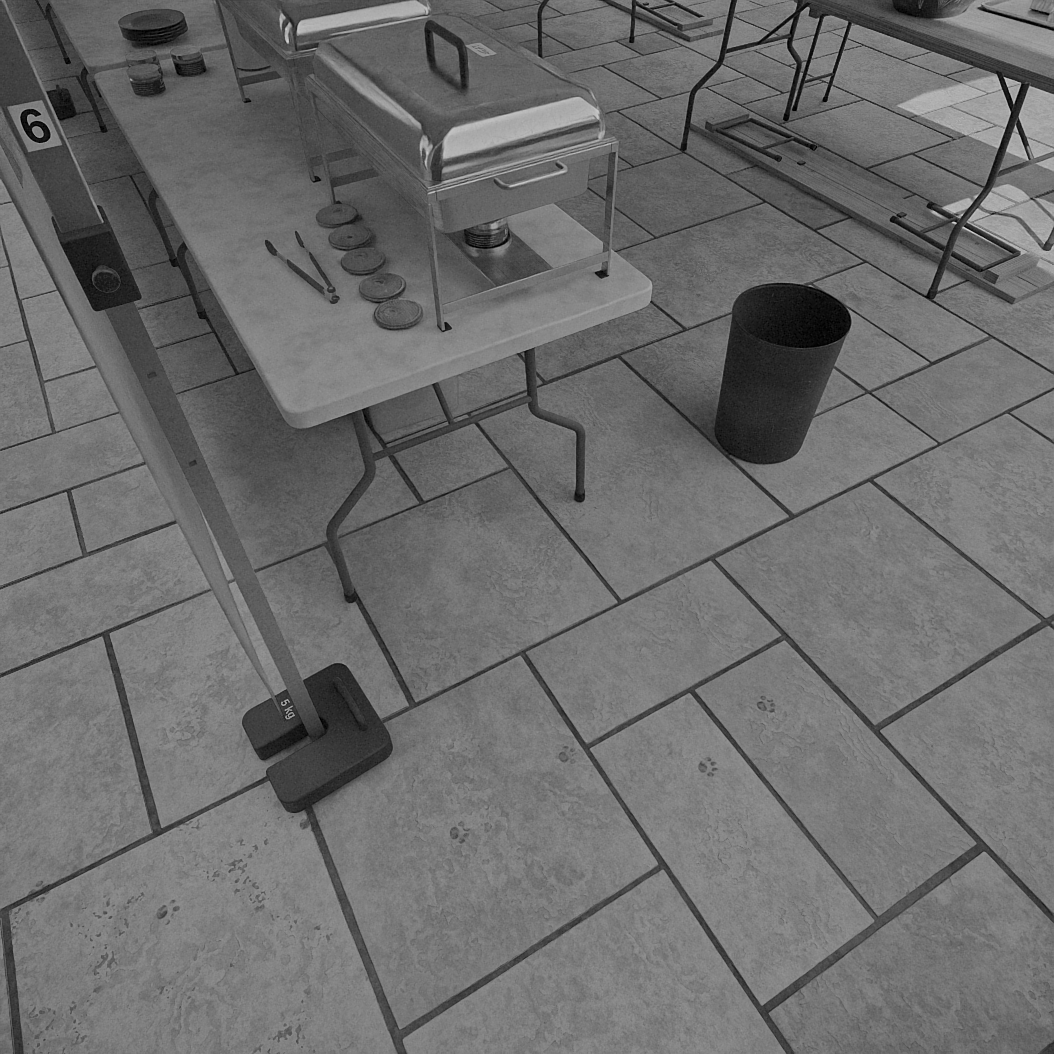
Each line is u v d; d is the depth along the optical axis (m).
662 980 1.410
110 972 1.436
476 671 1.836
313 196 1.816
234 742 1.729
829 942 1.447
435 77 1.358
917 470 2.250
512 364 2.611
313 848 1.574
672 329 2.726
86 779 1.680
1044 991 1.392
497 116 1.267
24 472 2.306
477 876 1.533
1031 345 2.628
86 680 1.840
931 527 2.110
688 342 2.674
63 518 2.182
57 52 4.655
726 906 1.490
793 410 2.112
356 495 1.773
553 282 1.559
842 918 1.473
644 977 1.414
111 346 1.465
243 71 2.345
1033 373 2.531
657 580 2.004
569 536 2.110
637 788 1.644
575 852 1.560
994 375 2.528
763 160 3.517
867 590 1.972
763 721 1.739
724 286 2.899
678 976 1.414
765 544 2.077
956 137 3.695
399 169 1.323
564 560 2.052
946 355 2.607
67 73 4.430
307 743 1.716
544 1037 1.357
